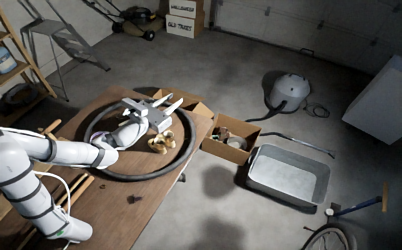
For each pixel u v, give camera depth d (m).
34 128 2.139
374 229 1.626
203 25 3.380
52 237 0.658
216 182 1.862
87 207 1.000
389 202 1.770
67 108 2.318
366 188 1.856
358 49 2.695
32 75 2.450
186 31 3.197
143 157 1.177
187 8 2.926
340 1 2.345
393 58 1.663
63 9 2.389
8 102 2.108
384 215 1.698
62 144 0.548
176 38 3.239
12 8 1.873
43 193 0.529
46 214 0.560
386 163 2.022
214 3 2.989
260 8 2.840
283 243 1.571
